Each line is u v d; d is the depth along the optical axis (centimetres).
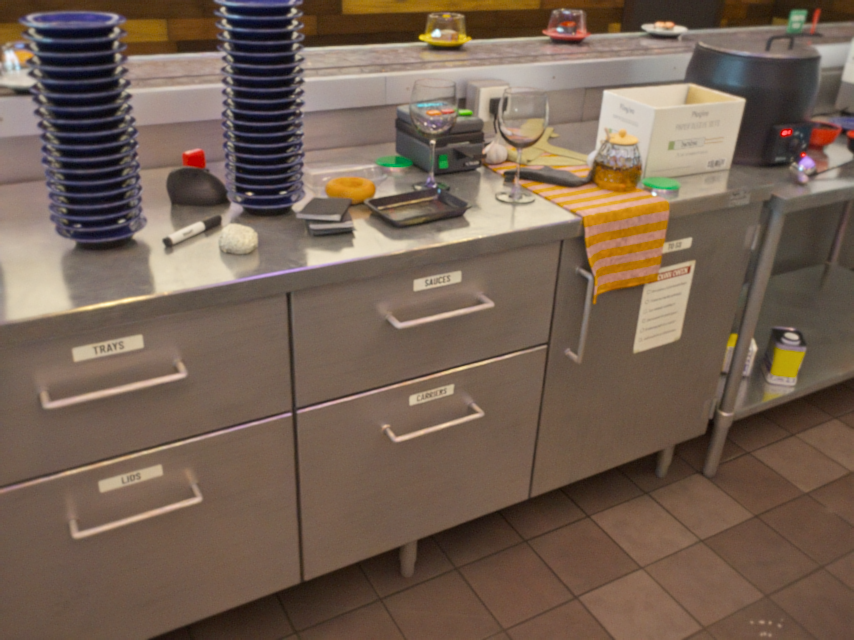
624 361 184.7
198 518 143.1
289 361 138.3
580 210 158.5
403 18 442.2
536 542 201.3
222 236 133.6
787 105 195.7
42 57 117.1
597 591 187.7
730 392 212.7
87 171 123.6
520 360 167.1
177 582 147.1
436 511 174.7
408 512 170.3
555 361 172.7
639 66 228.4
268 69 134.7
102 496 131.3
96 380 121.9
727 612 183.8
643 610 183.3
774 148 198.5
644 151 176.7
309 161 181.6
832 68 273.0
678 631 178.4
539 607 182.8
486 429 171.2
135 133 129.3
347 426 151.2
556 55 228.1
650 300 179.7
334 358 142.7
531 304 161.5
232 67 138.0
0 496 122.4
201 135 176.1
